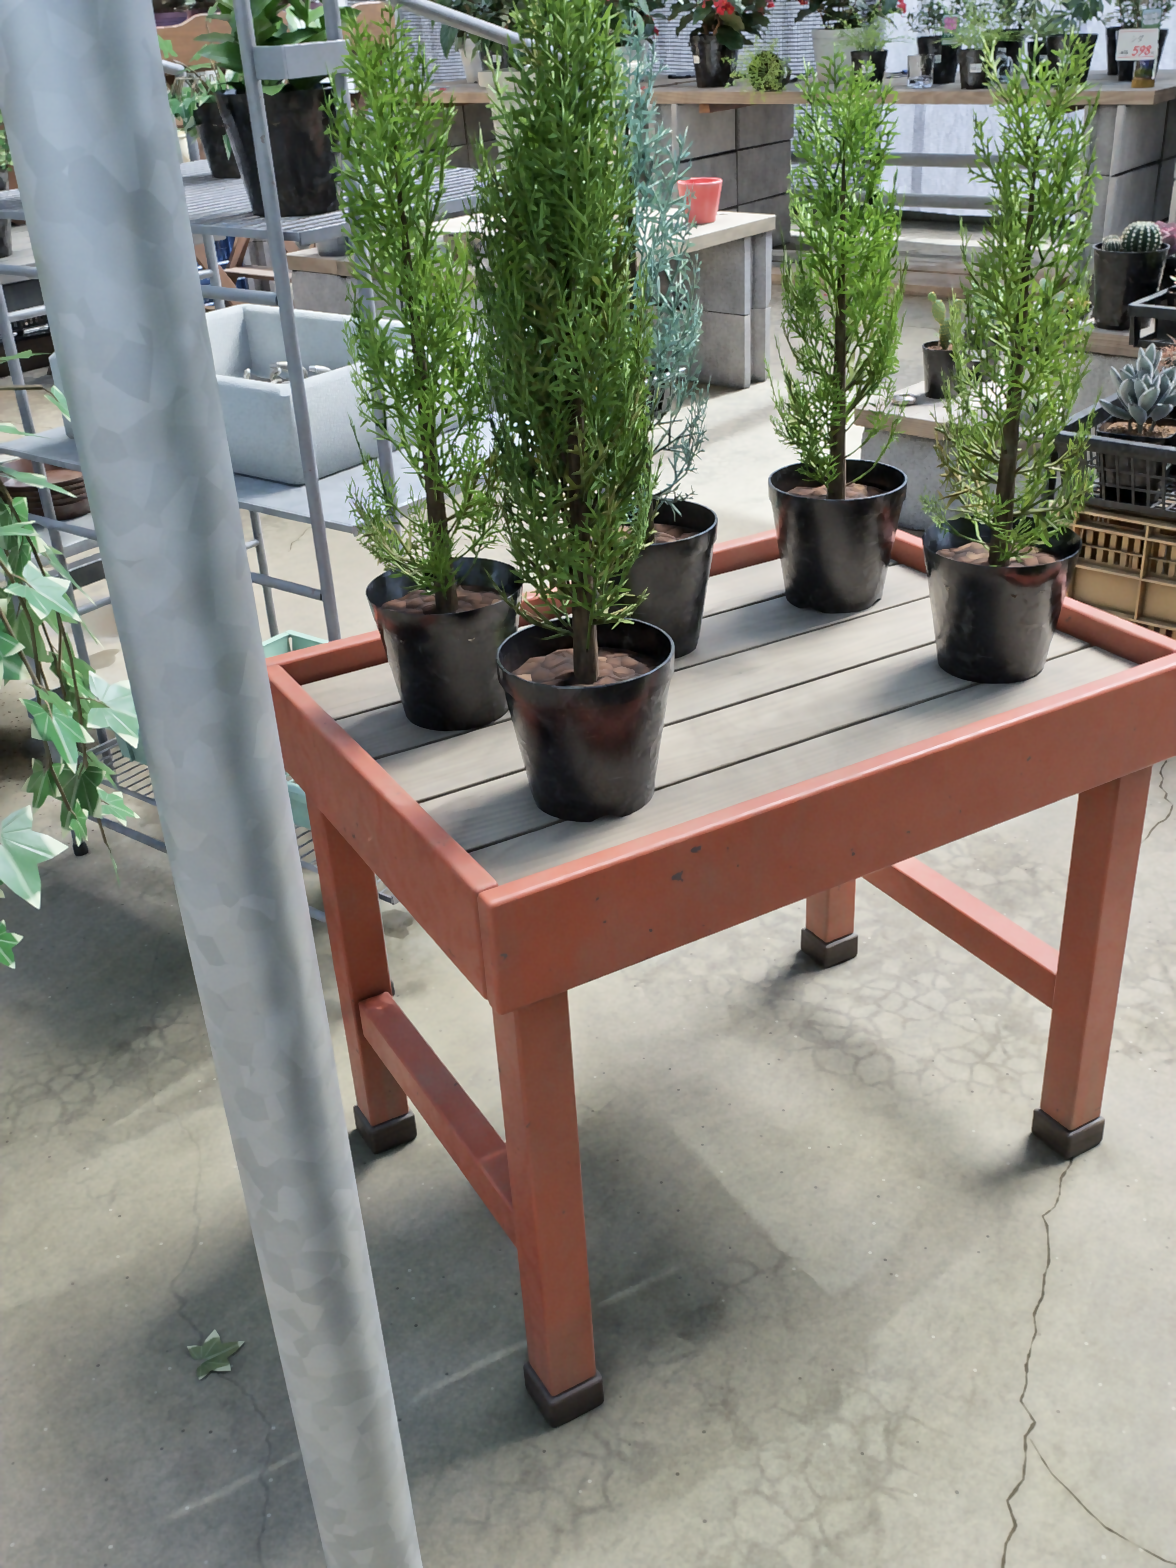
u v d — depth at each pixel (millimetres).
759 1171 1371
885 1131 1409
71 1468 1131
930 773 1028
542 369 855
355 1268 659
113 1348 1230
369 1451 707
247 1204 637
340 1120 628
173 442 469
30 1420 1171
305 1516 1086
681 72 5696
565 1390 1133
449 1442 1134
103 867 1913
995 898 1746
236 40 1285
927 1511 1064
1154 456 2012
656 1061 1517
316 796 1155
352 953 1312
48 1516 1096
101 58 416
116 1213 1366
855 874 1031
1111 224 4361
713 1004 1595
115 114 424
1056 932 1679
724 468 3286
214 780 525
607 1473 1104
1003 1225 1298
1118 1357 1171
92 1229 1350
